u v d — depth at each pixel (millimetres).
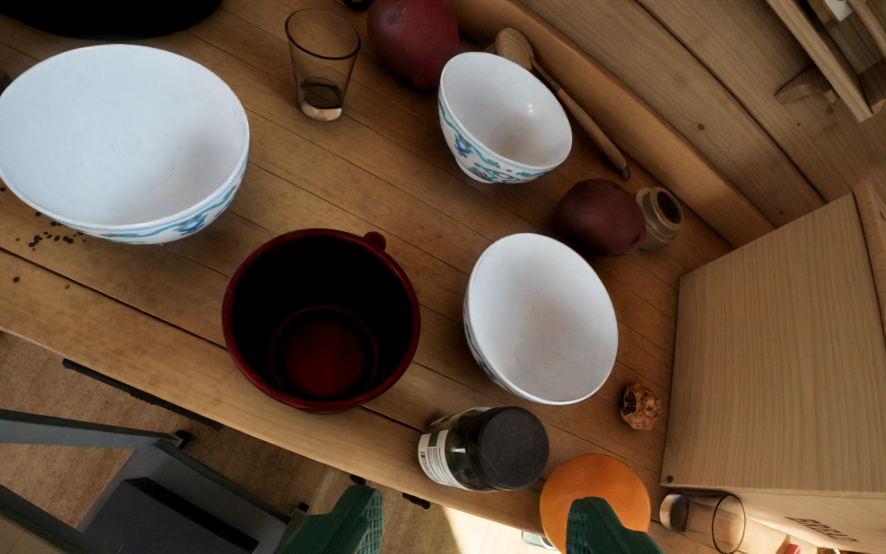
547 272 270
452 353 266
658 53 318
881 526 238
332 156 258
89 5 186
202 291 206
